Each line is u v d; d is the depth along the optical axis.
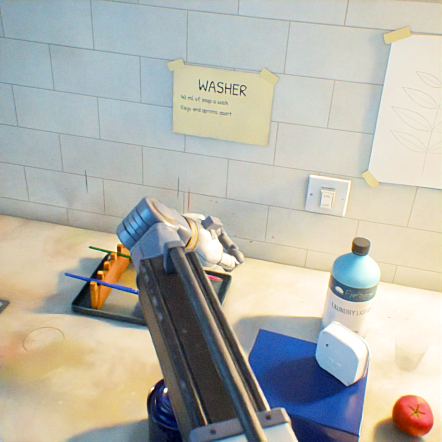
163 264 0.677
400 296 1.304
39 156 1.397
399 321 1.233
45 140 1.370
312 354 1.035
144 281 0.670
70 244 1.410
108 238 1.440
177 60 1.195
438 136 1.151
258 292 1.289
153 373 1.074
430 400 1.058
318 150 1.224
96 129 1.323
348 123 1.181
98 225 1.460
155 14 1.162
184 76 1.209
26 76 1.298
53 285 1.276
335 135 1.199
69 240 1.425
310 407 0.936
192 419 0.519
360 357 0.938
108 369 1.078
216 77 1.194
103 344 1.131
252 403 0.531
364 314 1.116
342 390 0.970
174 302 0.628
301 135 1.216
